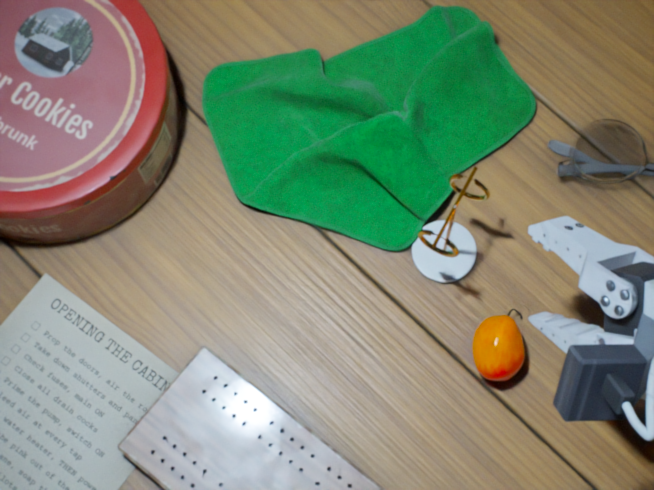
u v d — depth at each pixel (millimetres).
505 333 686
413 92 743
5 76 701
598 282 556
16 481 696
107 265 738
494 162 761
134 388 714
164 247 742
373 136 729
